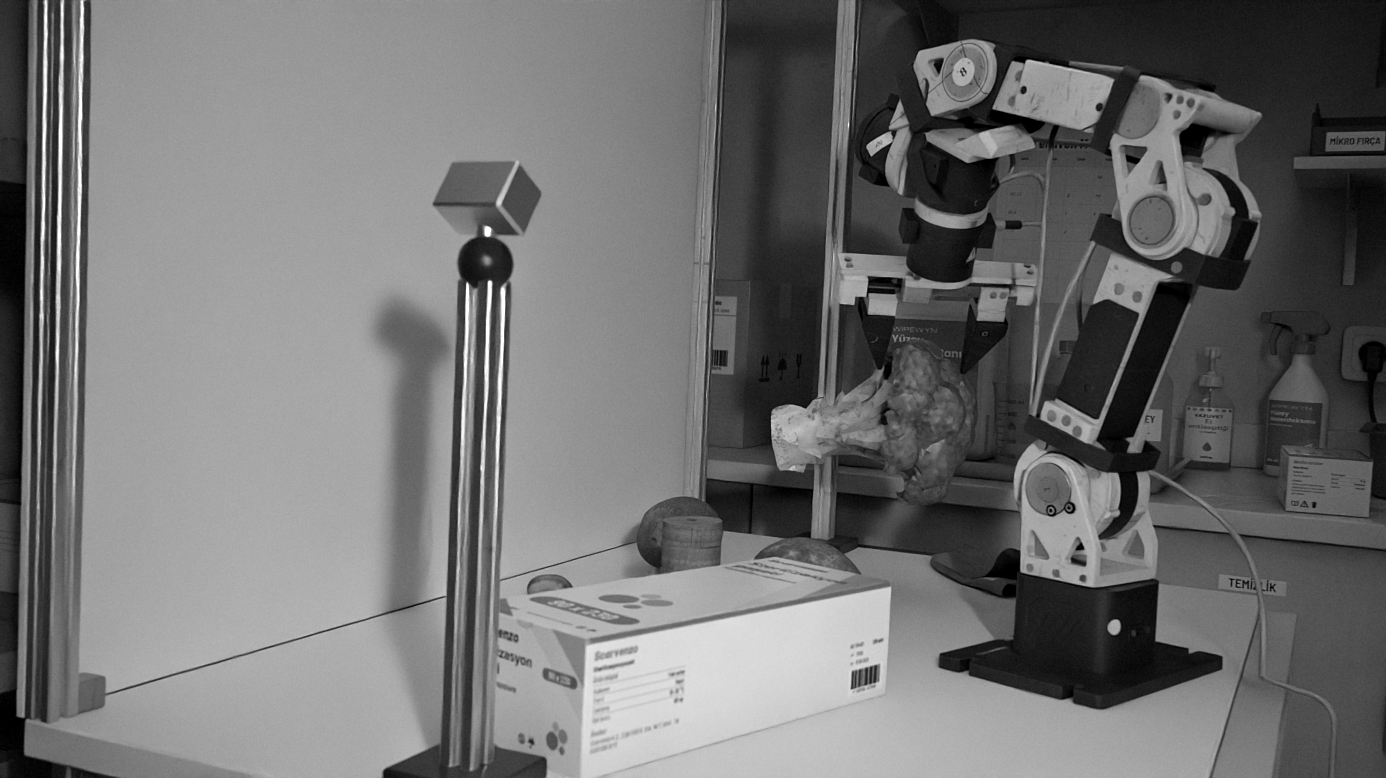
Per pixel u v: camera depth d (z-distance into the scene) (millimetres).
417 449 1081
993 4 2292
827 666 845
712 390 2132
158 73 825
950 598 1215
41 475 760
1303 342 2039
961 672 960
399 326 1050
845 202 1408
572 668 706
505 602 772
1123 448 968
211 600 892
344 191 983
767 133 2534
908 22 2413
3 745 1333
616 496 1389
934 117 1044
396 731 773
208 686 845
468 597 676
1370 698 1614
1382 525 1586
